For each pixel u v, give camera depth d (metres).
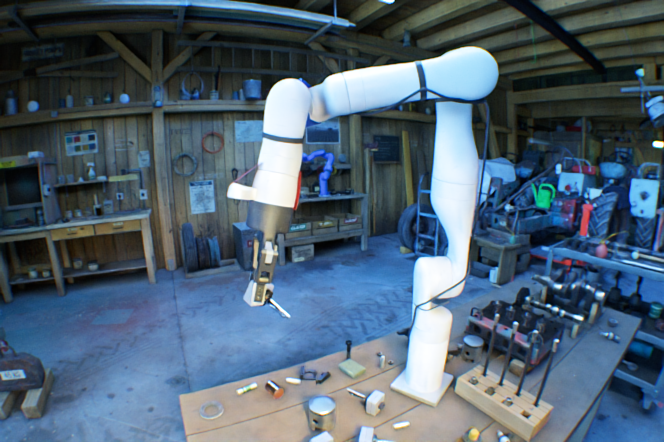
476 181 0.529
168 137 3.841
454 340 0.897
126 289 3.338
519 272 3.413
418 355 0.662
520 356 0.696
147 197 3.853
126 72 3.437
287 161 0.486
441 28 4.636
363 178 5.269
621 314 0.858
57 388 1.592
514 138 6.836
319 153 4.307
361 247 4.742
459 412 0.602
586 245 1.556
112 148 3.546
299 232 4.208
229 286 3.471
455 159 0.524
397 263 4.067
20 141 2.982
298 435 0.581
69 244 3.475
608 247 1.594
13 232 2.664
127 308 2.856
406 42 4.281
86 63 3.056
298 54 4.396
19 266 3.119
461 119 0.530
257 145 4.389
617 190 3.023
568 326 0.863
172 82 3.722
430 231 4.592
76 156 3.354
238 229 3.944
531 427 0.474
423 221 4.591
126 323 2.555
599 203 3.141
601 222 3.057
